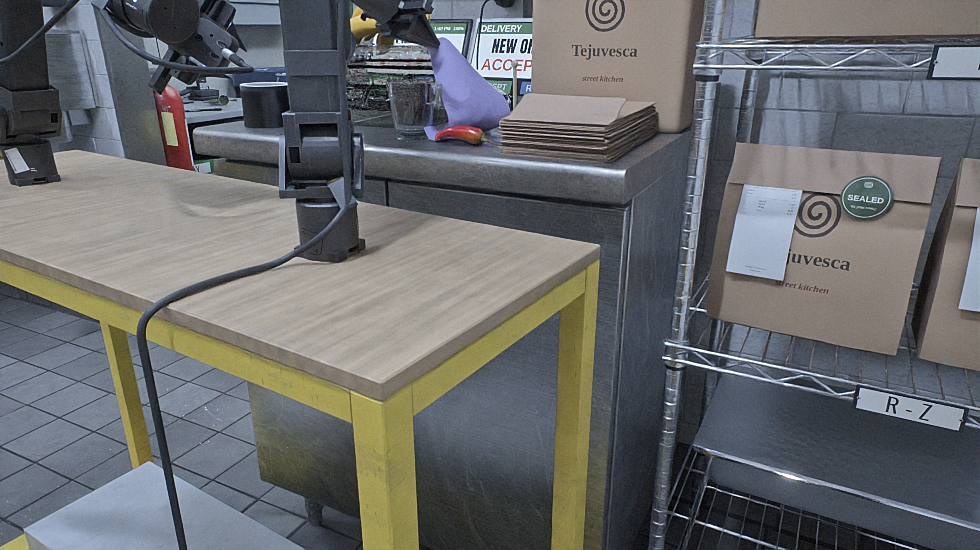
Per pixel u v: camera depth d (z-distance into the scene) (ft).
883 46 2.492
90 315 2.163
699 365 3.228
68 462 5.845
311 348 1.622
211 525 3.909
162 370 7.372
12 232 2.536
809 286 3.178
